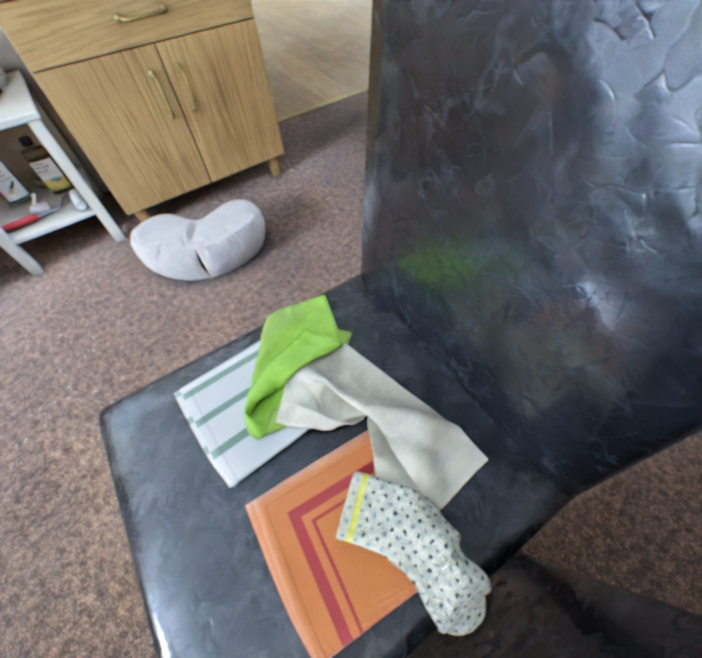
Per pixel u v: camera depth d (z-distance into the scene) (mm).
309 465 437
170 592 377
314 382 489
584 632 447
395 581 371
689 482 862
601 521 821
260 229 1287
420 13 302
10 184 1276
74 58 1005
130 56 1070
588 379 317
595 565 774
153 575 387
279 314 580
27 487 900
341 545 388
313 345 527
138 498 431
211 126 1321
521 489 424
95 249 1397
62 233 1458
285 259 1335
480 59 273
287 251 1359
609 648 408
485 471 435
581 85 225
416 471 425
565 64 228
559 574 569
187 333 1156
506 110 272
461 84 295
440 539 370
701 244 211
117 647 720
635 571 766
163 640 359
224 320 1181
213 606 368
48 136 1100
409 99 352
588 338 298
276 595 371
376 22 353
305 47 2532
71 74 1022
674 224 217
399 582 370
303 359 502
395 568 377
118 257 1367
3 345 1150
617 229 243
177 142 1289
